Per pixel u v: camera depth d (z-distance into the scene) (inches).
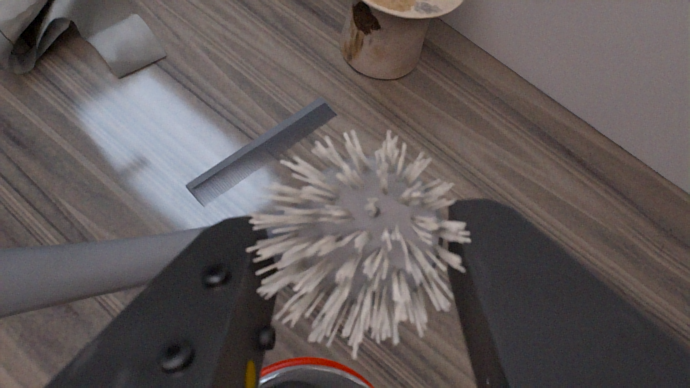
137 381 3.12
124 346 3.40
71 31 19.60
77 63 18.98
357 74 21.14
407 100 20.97
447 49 22.74
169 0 21.19
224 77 19.88
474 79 22.18
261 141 18.67
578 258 18.92
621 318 3.21
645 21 17.38
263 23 21.52
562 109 22.28
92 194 16.76
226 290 3.80
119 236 16.28
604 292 3.42
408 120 20.50
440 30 23.22
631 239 19.74
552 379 2.85
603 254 19.19
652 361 2.90
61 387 3.14
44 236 15.87
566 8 18.95
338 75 20.94
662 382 2.78
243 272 3.97
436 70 22.03
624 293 18.58
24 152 17.02
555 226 19.39
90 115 18.08
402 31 18.58
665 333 3.07
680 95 18.43
